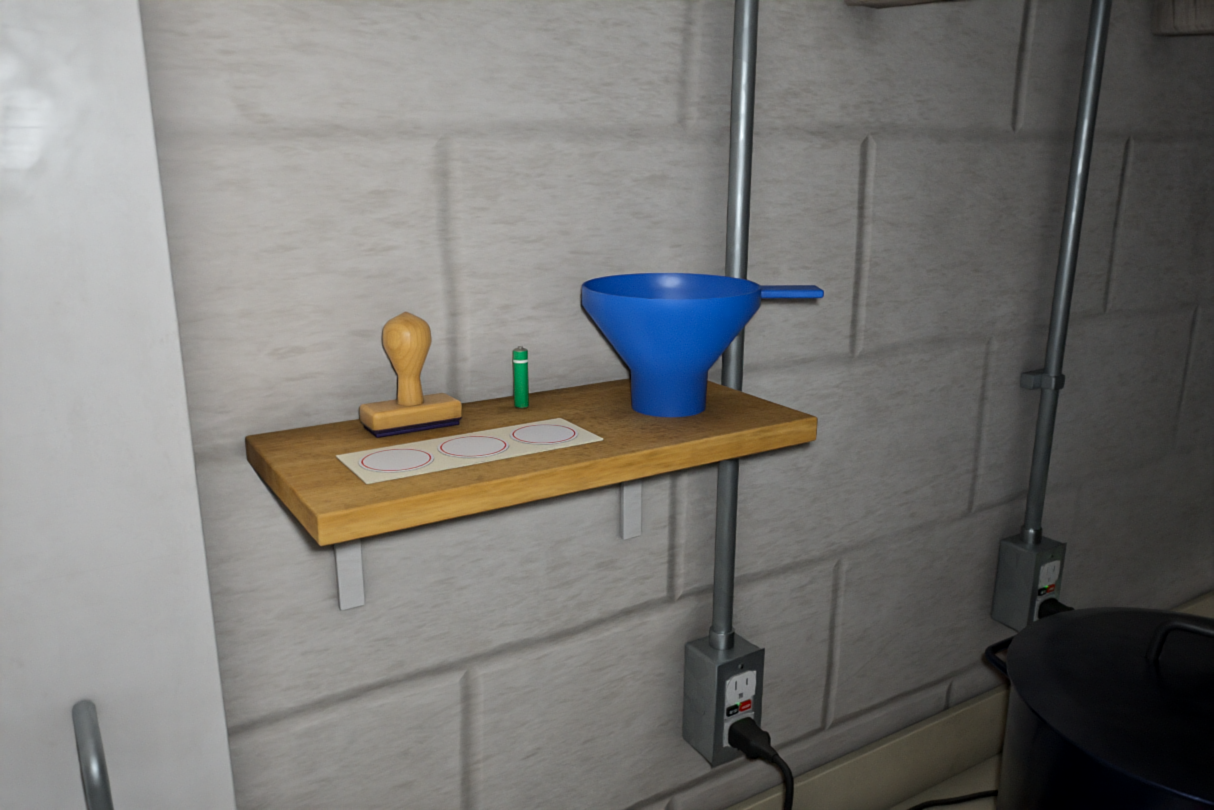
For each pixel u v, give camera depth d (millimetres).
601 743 866
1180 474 1314
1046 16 953
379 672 729
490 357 717
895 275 926
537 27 675
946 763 1150
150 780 590
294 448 607
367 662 722
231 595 655
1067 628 846
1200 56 1108
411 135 646
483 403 710
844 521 970
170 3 555
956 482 1053
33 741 548
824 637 996
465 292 694
